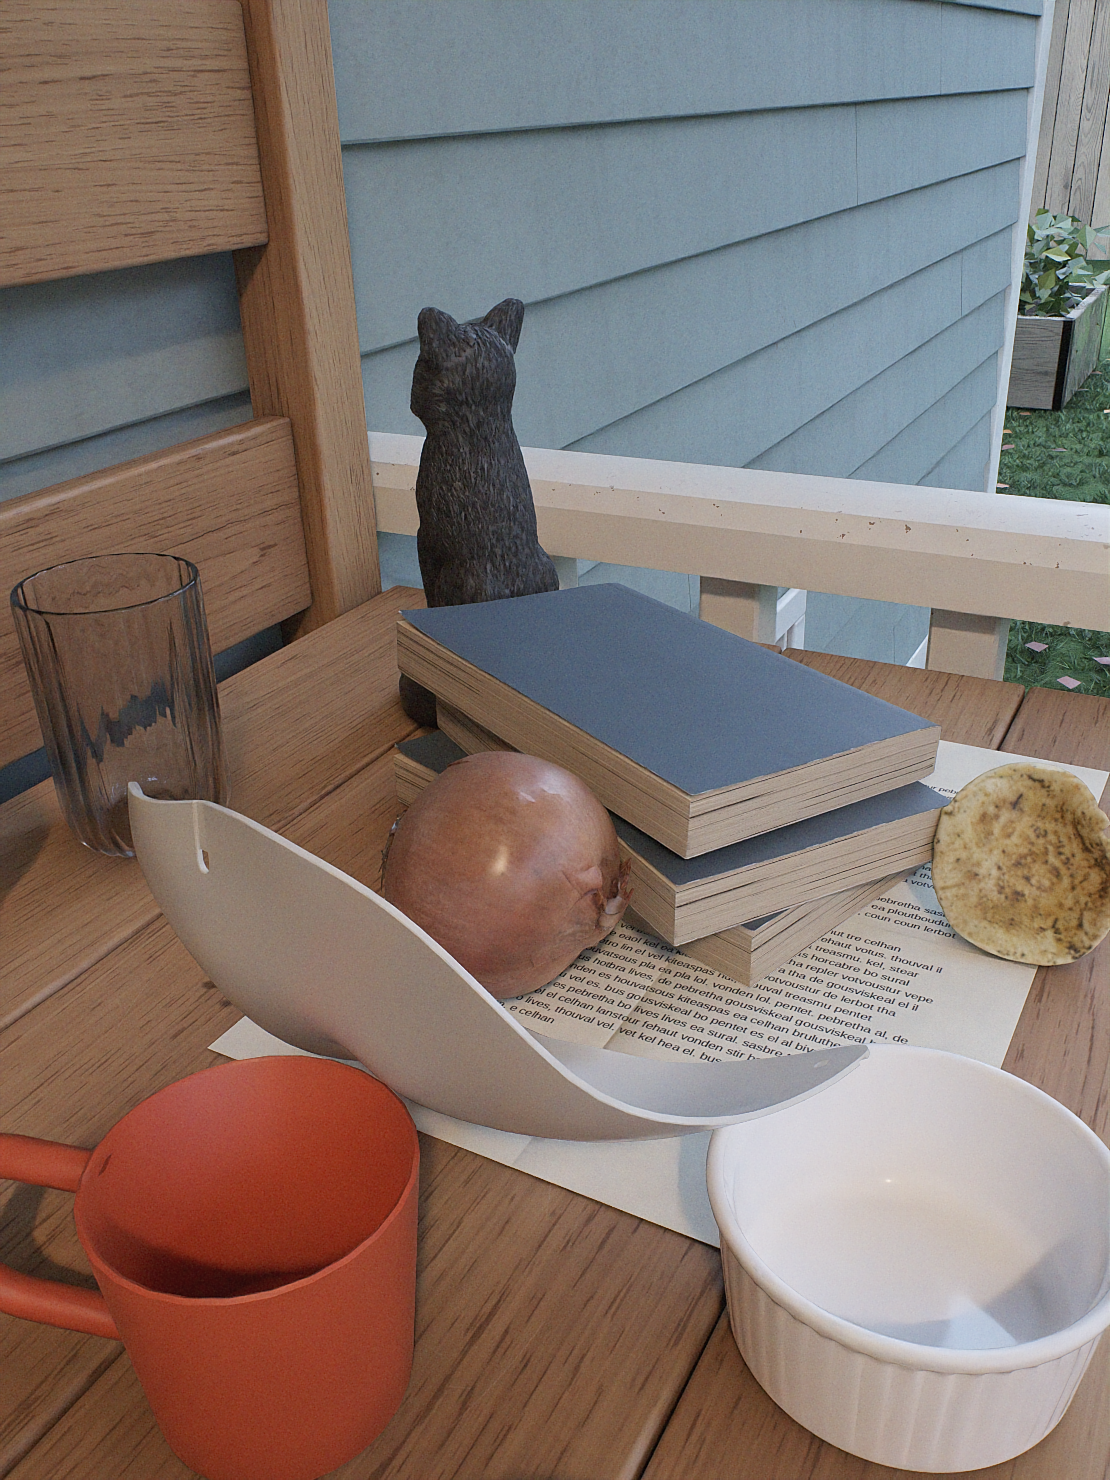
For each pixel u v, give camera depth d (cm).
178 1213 29.3
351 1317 25.0
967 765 53.8
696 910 39.2
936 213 197.2
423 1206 33.5
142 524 60.5
